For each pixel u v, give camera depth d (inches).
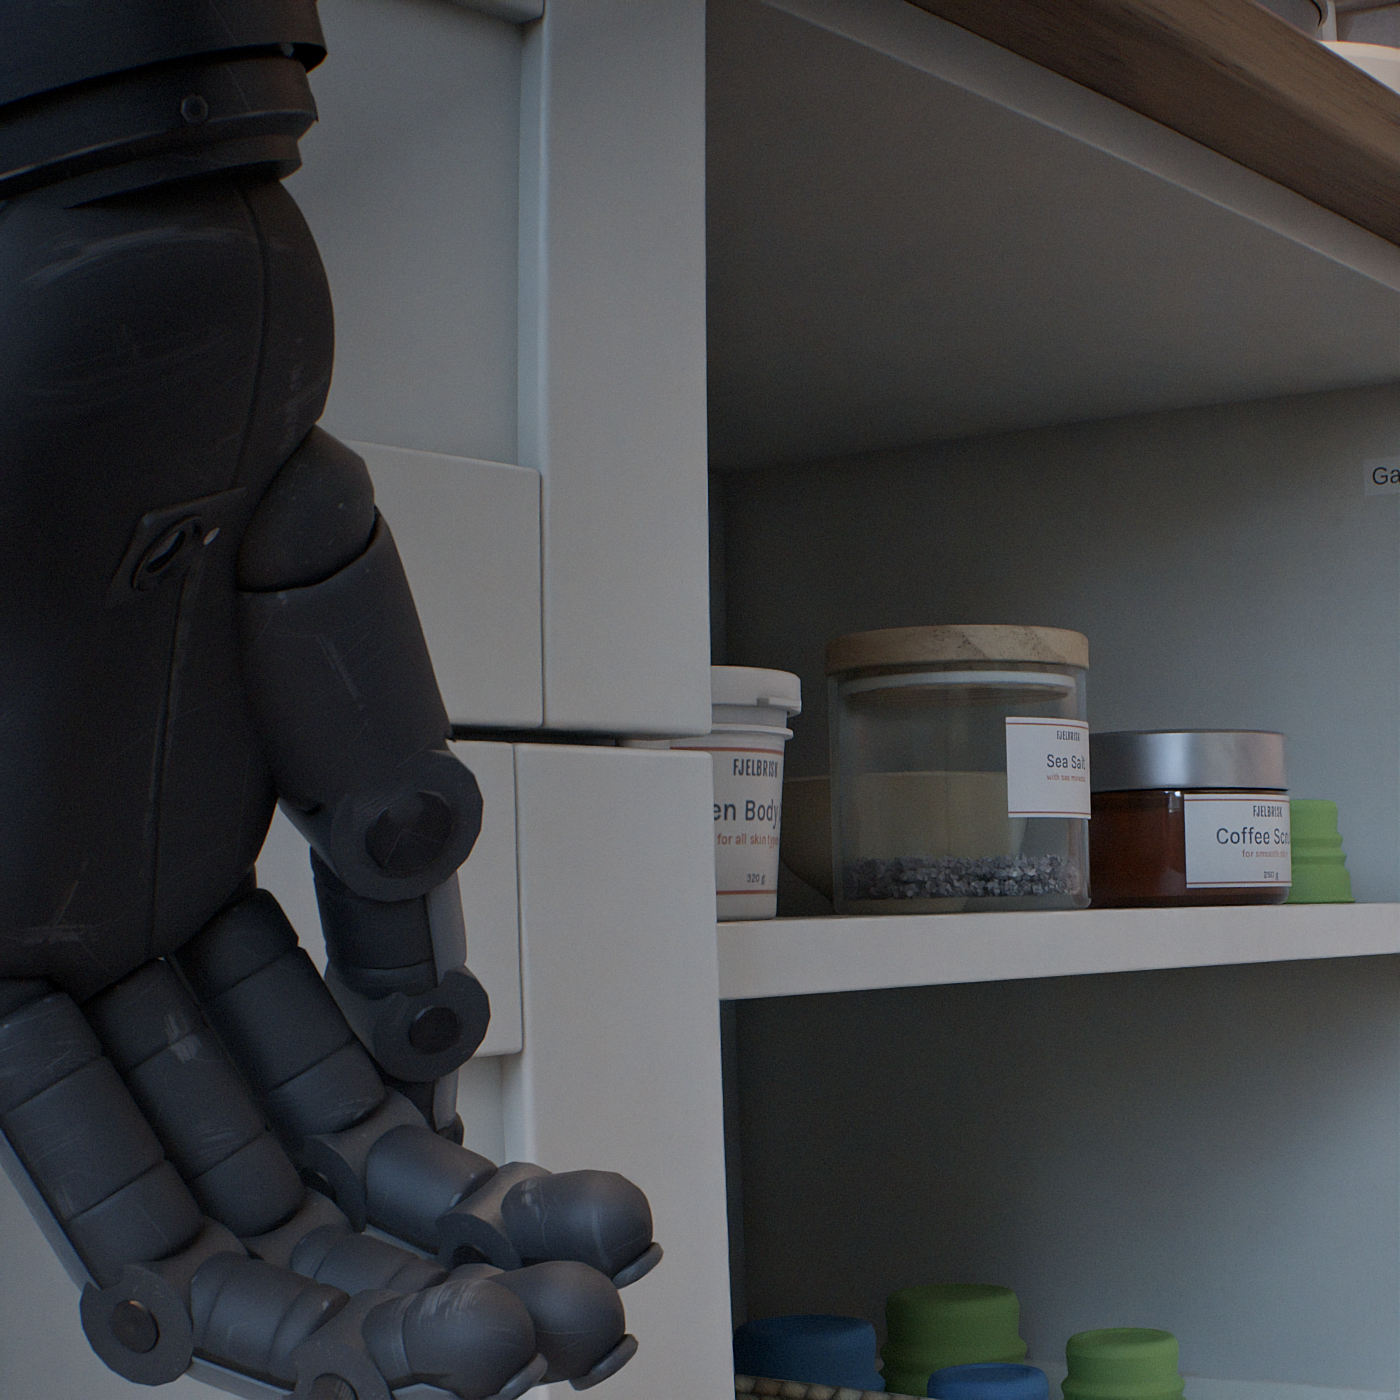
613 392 19.25
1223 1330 43.80
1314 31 31.31
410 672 12.34
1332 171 30.26
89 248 9.51
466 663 18.05
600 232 19.00
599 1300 12.12
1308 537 41.56
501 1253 12.92
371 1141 13.21
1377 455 40.75
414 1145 13.19
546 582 18.75
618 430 19.33
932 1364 41.03
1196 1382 42.38
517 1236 12.87
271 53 10.16
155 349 9.89
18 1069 11.21
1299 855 38.13
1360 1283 42.35
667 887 20.08
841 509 46.47
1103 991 44.45
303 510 11.43
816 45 23.13
